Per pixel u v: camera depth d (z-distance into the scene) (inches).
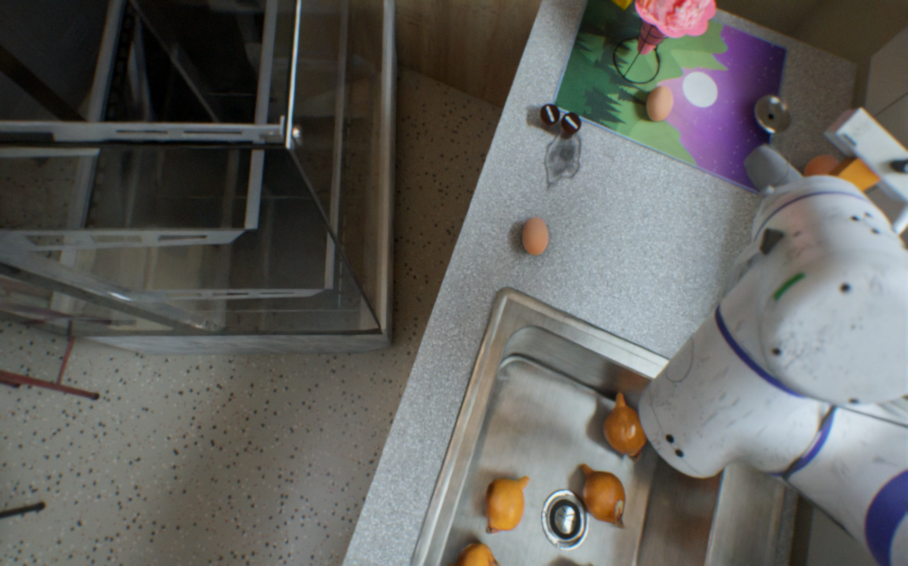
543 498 31.42
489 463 31.81
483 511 31.07
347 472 58.67
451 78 70.65
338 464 58.85
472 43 62.79
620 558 30.73
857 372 11.66
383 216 48.47
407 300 64.31
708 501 26.03
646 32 28.61
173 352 58.48
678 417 16.65
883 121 28.90
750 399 14.66
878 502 13.36
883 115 29.06
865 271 10.85
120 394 59.77
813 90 32.16
